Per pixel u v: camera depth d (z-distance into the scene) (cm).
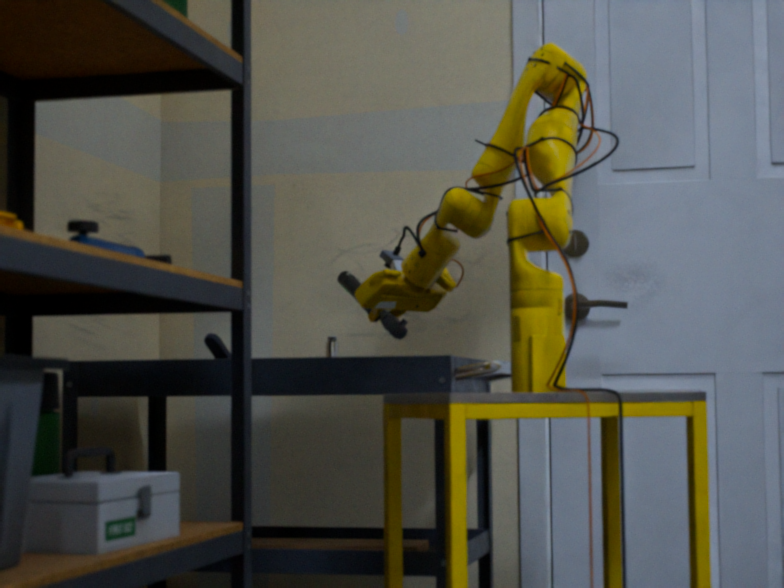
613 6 314.3
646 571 303.9
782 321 301.1
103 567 190.0
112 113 309.9
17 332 261.0
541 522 308.2
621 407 221.6
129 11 202.8
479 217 265.3
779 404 300.1
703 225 306.3
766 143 305.1
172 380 267.3
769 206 303.5
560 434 310.1
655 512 304.4
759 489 299.8
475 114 319.3
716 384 303.3
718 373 303.4
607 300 303.8
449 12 322.5
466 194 265.7
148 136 329.2
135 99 322.5
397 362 257.6
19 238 169.6
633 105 311.7
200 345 330.3
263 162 330.0
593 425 308.6
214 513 326.6
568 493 308.8
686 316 305.8
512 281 238.5
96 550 197.2
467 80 320.4
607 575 256.8
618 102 312.5
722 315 304.1
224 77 244.5
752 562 299.0
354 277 294.8
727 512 300.9
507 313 314.5
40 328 274.6
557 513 309.0
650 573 303.7
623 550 219.9
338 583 318.8
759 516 299.4
